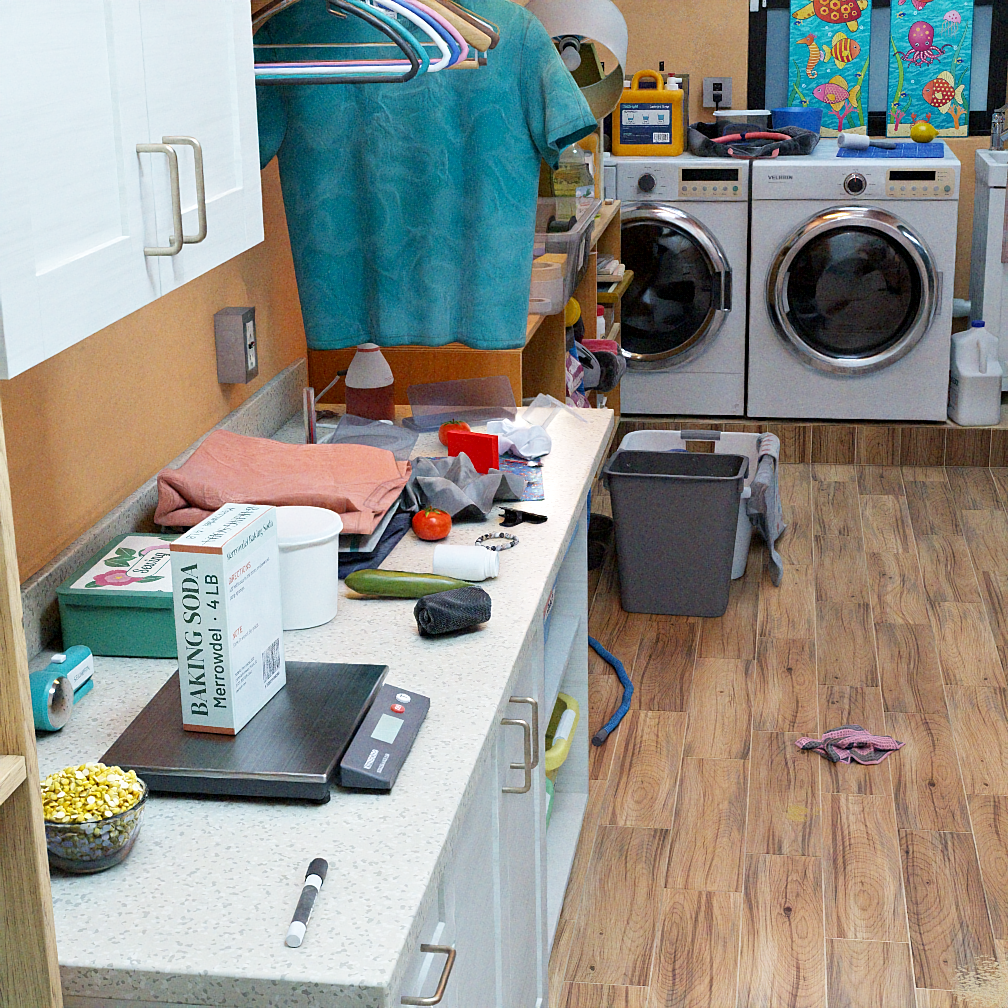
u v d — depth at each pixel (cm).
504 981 241.0
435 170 299.9
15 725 140.9
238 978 153.4
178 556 186.0
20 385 222.1
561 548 264.3
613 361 470.8
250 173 202.7
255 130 204.2
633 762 404.1
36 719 199.3
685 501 479.3
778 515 546.7
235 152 199.2
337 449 273.2
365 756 187.9
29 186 145.8
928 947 327.1
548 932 311.7
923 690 440.2
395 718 197.7
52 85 149.8
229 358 298.0
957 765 399.5
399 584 240.2
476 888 221.0
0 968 147.8
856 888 348.1
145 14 168.5
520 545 263.0
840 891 347.1
